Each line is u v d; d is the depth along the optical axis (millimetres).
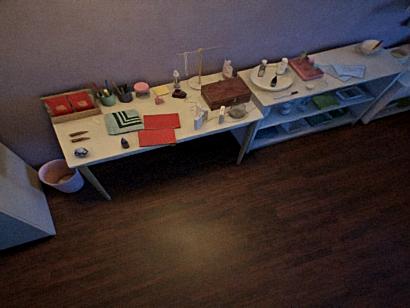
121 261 2105
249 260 2127
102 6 1397
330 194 2392
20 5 1292
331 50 2181
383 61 2133
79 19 1417
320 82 2014
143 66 1787
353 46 2204
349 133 2689
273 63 2154
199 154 2547
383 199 2383
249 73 2057
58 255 2118
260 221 2268
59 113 1759
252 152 2569
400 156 2581
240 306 1986
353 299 2027
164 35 1640
